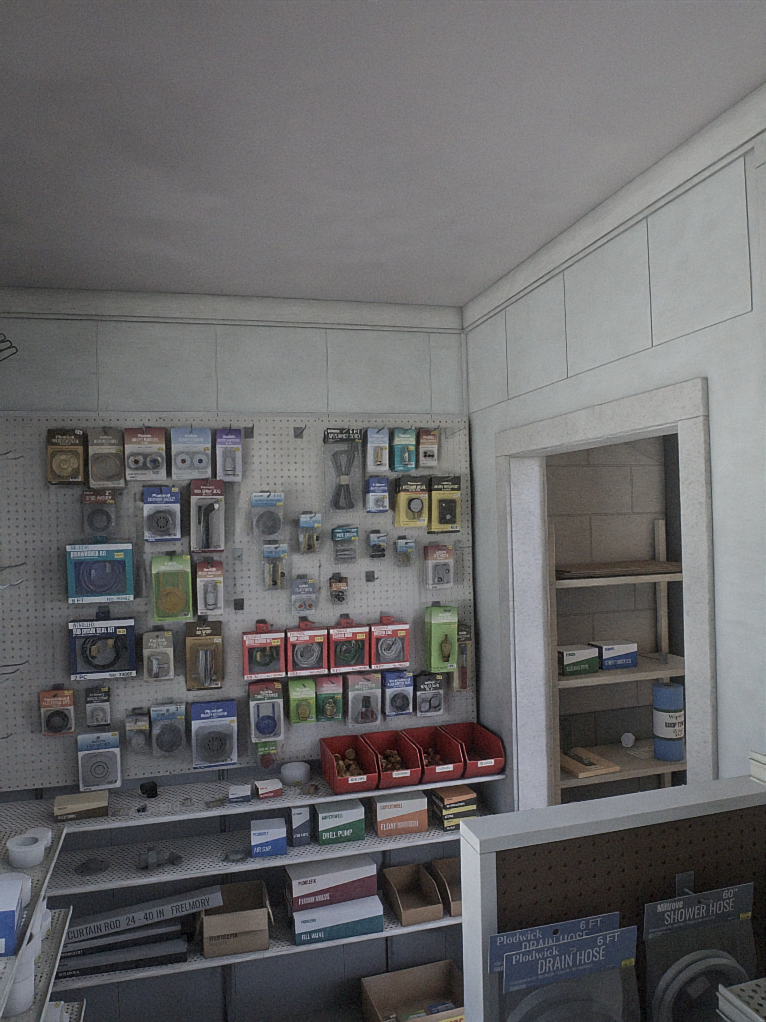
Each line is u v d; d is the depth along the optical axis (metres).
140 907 2.363
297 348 2.734
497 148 1.628
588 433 2.031
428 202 1.909
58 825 2.245
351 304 2.775
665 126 1.541
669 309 1.702
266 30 1.201
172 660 2.480
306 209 1.931
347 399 2.781
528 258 2.344
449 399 2.889
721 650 1.568
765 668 1.447
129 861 2.405
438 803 2.629
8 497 2.426
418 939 2.823
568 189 1.847
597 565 2.888
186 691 2.568
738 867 1.202
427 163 1.692
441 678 2.756
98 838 2.523
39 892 1.788
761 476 1.448
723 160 1.502
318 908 2.480
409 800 2.576
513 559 2.550
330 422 2.719
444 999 2.750
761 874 1.214
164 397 2.605
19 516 2.434
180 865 2.372
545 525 2.591
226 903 2.553
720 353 1.549
